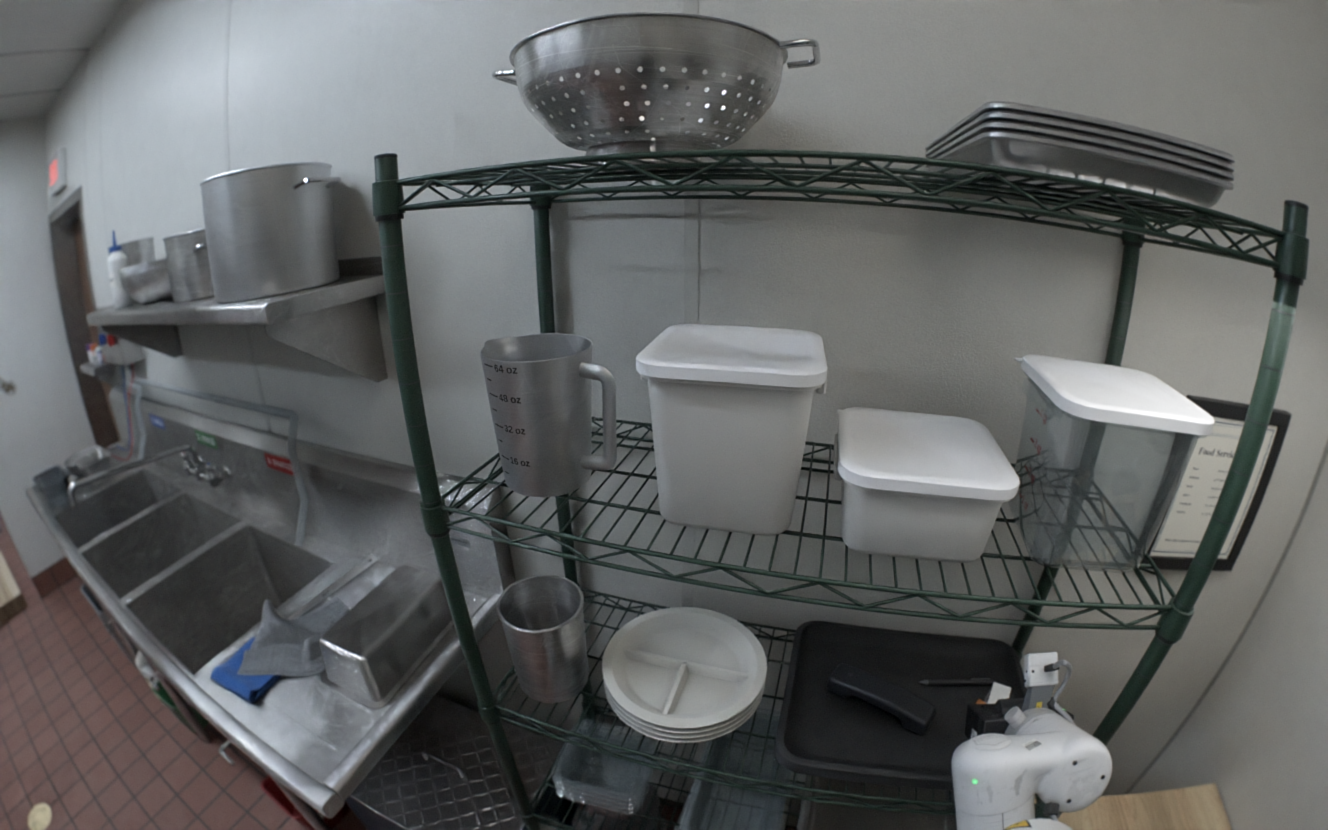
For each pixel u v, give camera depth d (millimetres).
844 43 602
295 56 854
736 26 408
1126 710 420
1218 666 680
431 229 893
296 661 854
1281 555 575
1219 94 426
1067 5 476
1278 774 397
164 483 1509
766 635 974
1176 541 645
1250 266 489
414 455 590
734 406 506
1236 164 451
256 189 697
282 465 1217
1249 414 305
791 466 521
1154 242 484
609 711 1171
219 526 1400
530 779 1136
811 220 704
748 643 823
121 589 1160
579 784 1409
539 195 446
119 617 820
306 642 877
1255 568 604
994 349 680
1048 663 446
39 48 882
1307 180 396
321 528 1248
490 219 851
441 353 979
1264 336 507
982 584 802
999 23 523
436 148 835
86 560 1000
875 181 568
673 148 499
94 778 981
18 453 1635
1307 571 496
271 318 703
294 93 886
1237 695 598
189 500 1443
